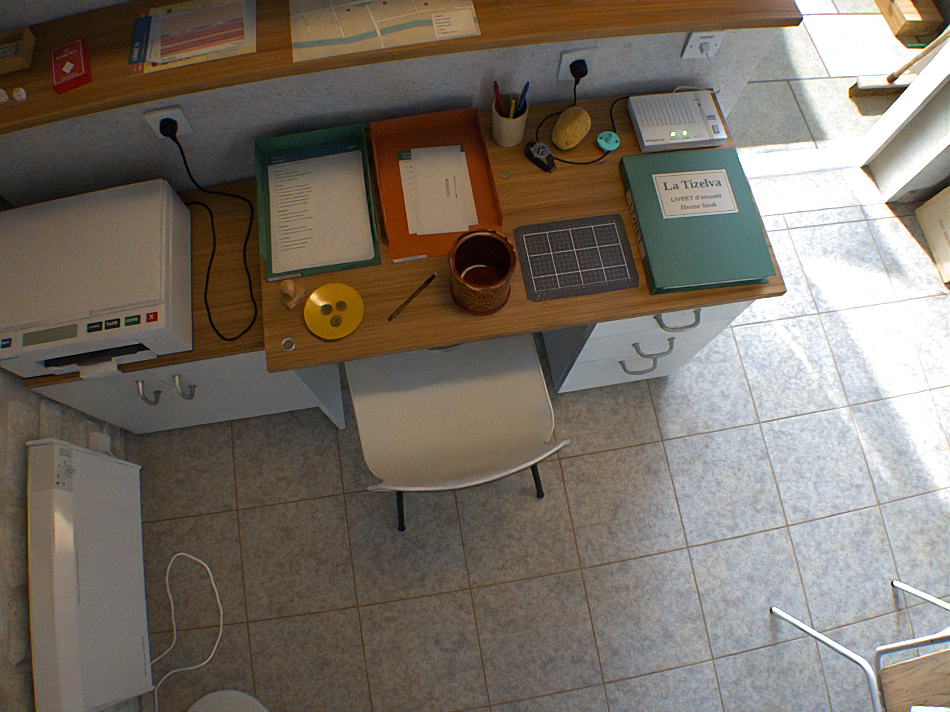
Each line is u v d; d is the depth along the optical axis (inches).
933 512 74.82
